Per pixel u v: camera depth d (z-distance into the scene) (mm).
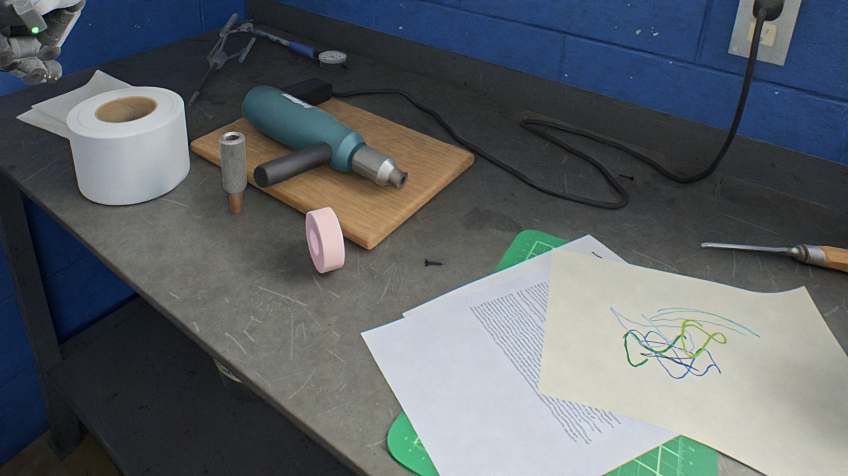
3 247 1159
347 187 826
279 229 772
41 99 1104
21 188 860
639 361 581
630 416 526
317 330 623
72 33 1218
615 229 781
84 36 1239
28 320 1199
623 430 514
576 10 992
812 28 786
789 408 547
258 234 762
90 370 1260
